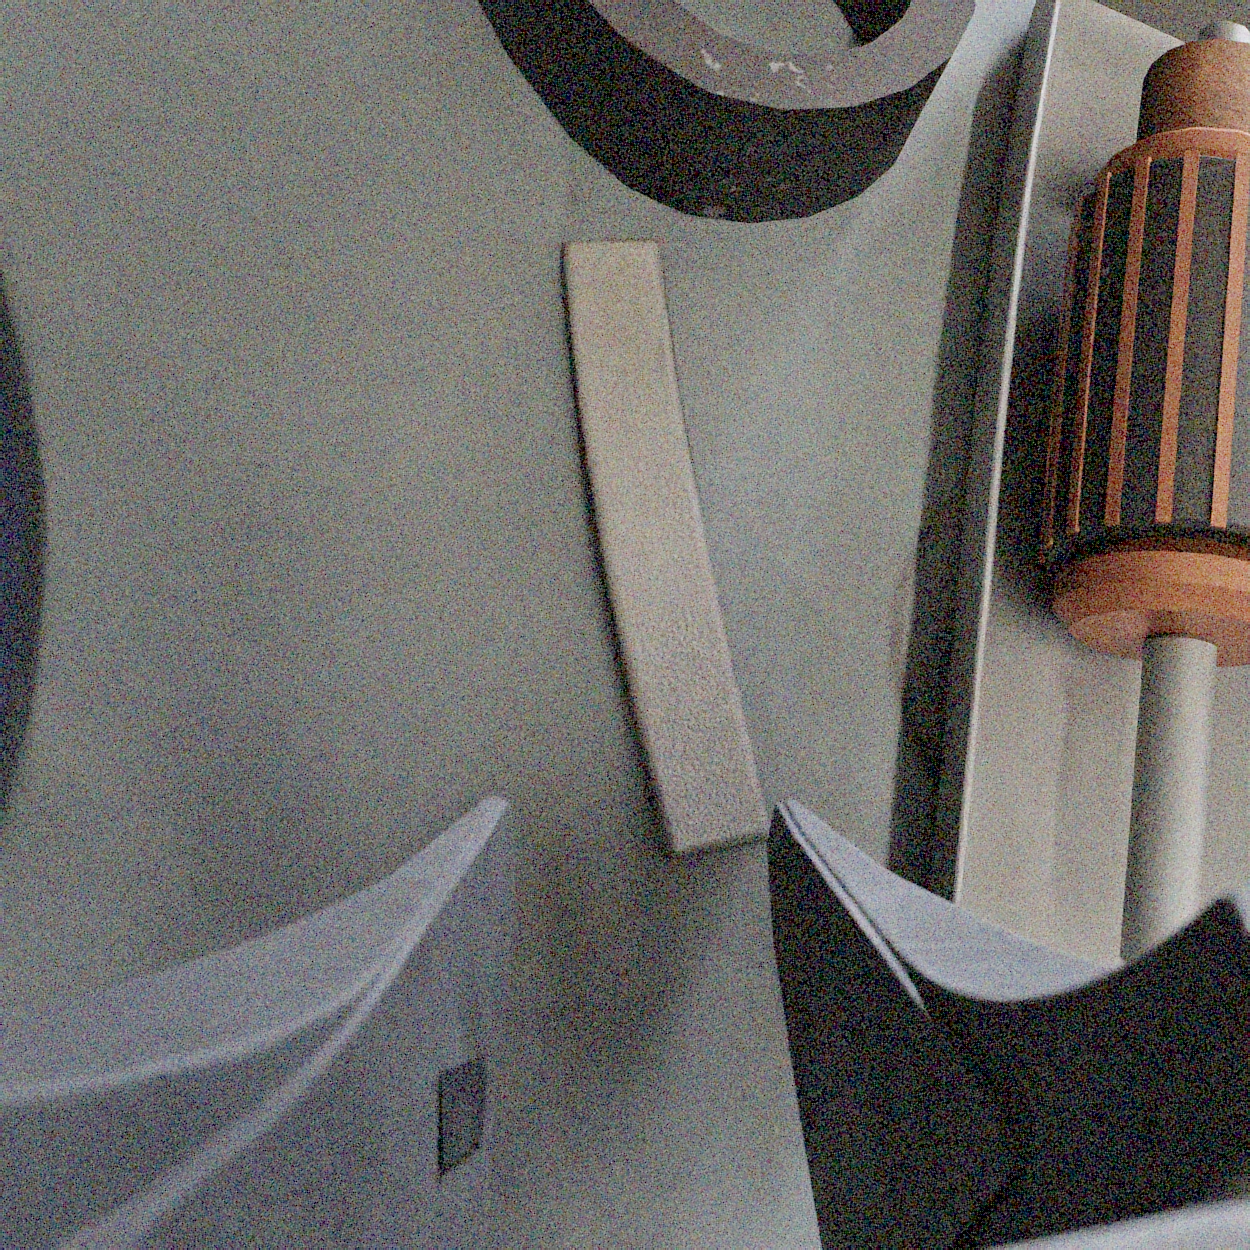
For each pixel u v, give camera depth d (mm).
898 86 149
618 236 159
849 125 151
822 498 176
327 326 139
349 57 144
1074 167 203
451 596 146
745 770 154
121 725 128
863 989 90
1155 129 176
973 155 193
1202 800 173
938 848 175
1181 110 172
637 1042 158
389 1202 66
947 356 189
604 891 157
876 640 180
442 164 147
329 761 137
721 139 145
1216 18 208
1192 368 156
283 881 133
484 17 152
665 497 149
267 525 134
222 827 131
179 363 133
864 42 179
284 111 141
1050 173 200
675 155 149
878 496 182
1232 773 216
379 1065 63
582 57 137
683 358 165
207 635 131
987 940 88
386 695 141
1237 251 158
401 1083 68
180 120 137
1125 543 161
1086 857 198
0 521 122
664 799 148
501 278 150
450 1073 83
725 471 168
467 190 148
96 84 135
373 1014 61
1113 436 158
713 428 167
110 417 130
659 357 148
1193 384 155
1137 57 211
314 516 137
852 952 93
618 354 145
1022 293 196
